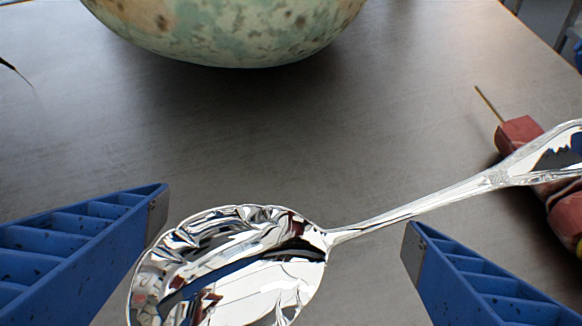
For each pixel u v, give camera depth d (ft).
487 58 1.470
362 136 1.278
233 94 1.408
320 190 1.166
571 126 0.673
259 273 0.669
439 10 1.651
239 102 1.385
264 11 1.066
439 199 0.654
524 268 1.011
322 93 1.396
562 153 0.669
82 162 1.257
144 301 0.559
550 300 0.440
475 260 0.528
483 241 1.056
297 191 1.167
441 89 1.387
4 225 0.412
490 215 1.100
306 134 1.291
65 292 0.359
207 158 1.248
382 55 1.501
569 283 0.985
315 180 1.187
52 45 1.606
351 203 1.137
